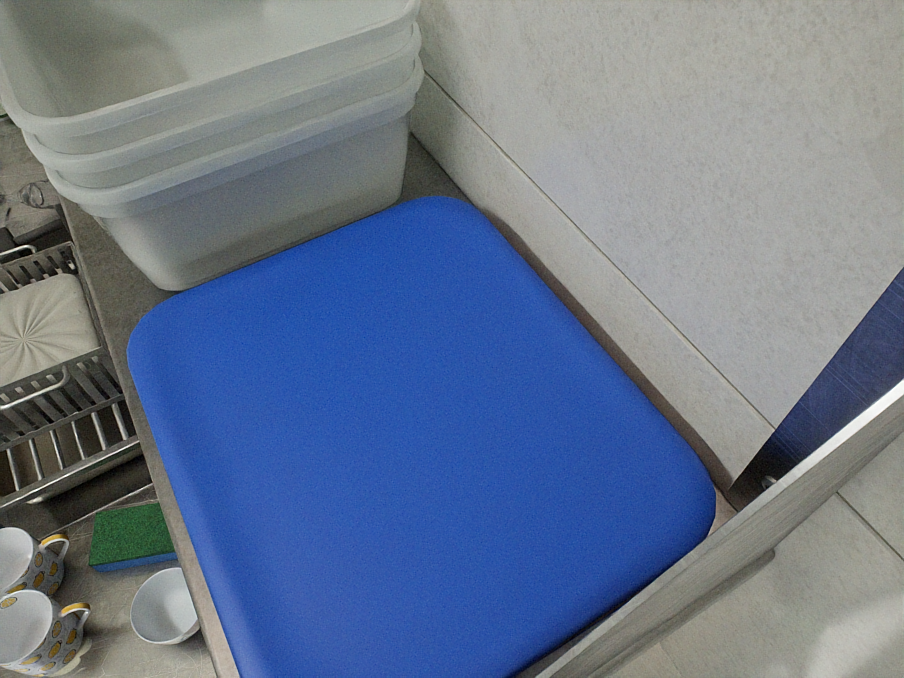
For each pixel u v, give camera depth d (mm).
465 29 391
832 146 215
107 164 332
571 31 306
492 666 269
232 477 321
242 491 316
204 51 523
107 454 865
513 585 289
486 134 428
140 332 371
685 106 264
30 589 821
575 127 335
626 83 288
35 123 311
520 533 303
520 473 320
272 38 534
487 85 396
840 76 203
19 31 441
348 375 355
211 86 326
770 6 214
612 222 341
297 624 281
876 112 198
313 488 317
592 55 300
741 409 311
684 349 331
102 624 844
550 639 275
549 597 286
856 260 224
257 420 339
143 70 509
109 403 906
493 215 464
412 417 339
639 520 306
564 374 354
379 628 280
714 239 280
